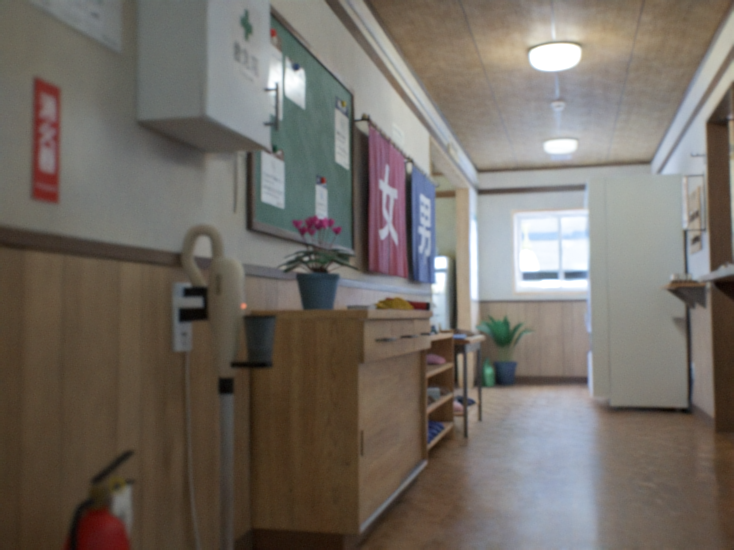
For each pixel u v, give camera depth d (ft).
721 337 16.439
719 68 15.148
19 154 4.908
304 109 10.134
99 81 5.765
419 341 10.966
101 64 5.795
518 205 29.220
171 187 6.778
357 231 12.697
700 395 18.382
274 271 9.032
